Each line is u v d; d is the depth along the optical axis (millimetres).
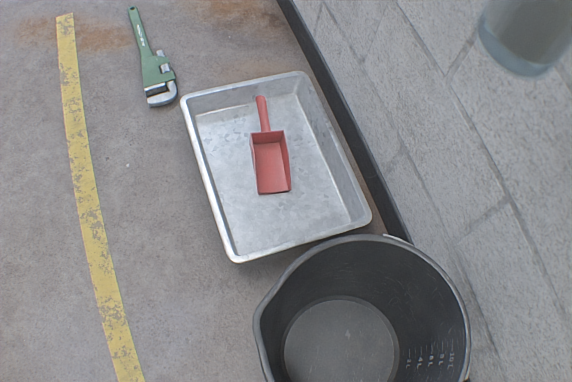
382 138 942
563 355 553
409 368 838
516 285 638
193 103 1047
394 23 775
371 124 971
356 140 1044
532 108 527
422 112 777
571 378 539
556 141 502
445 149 741
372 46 872
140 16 1200
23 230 915
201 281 922
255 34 1210
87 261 908
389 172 952
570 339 536
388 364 887
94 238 930
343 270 846
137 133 1045
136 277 908
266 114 1056
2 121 1019
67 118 1040
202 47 1172
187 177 1013
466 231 740
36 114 1036
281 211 1002
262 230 980
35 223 925
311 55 1154
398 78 819
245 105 1105
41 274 882
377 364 885
